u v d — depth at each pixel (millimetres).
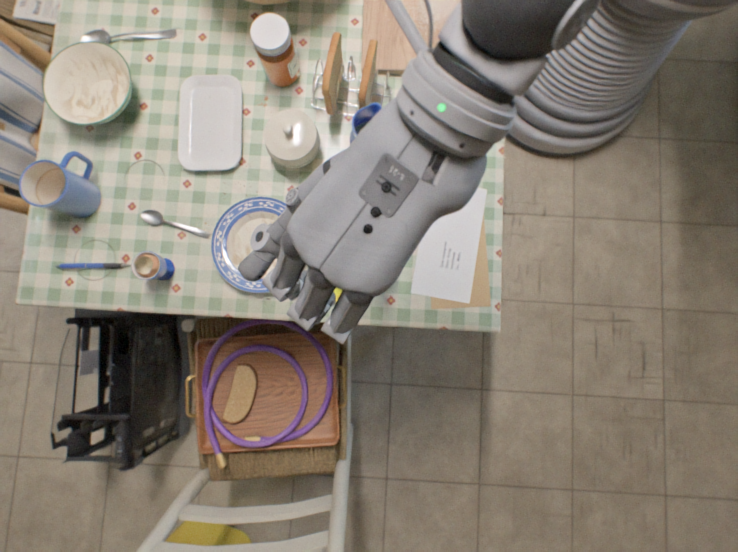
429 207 316
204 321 1057
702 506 1438
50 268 760
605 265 1525
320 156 782
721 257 1528
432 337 1498
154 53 804
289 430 996
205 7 814
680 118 1584
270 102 793
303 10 813
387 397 1476
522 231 1539
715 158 1567
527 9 231
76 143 785
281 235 395
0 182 830
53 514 1436
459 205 319
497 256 762
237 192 775
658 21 1025
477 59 274
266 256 406
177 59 802
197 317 1506
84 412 1175
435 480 1447
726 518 1434
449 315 751
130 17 811
